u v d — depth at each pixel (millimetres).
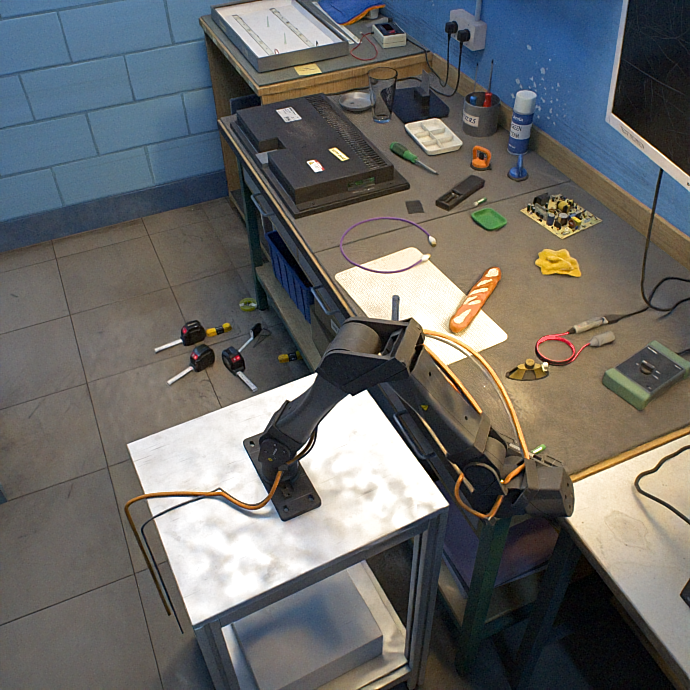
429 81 2419
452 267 1684
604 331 1514
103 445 2340
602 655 1814
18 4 2563
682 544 1130
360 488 1244
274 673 1556
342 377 980
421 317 1555
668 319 1537
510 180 1955
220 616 1096
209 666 1181
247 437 1332
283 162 1922
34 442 2356
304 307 2388
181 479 1267
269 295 2564
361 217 1843
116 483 2230
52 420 2423
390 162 1913
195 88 3020
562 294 1604
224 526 1196
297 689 1579
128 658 1838
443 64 2399
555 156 1995
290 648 1594
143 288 2922
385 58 2418
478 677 1783
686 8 989
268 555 1155
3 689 1789
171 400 2475
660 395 1381
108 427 2394
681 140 1079
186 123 3104
